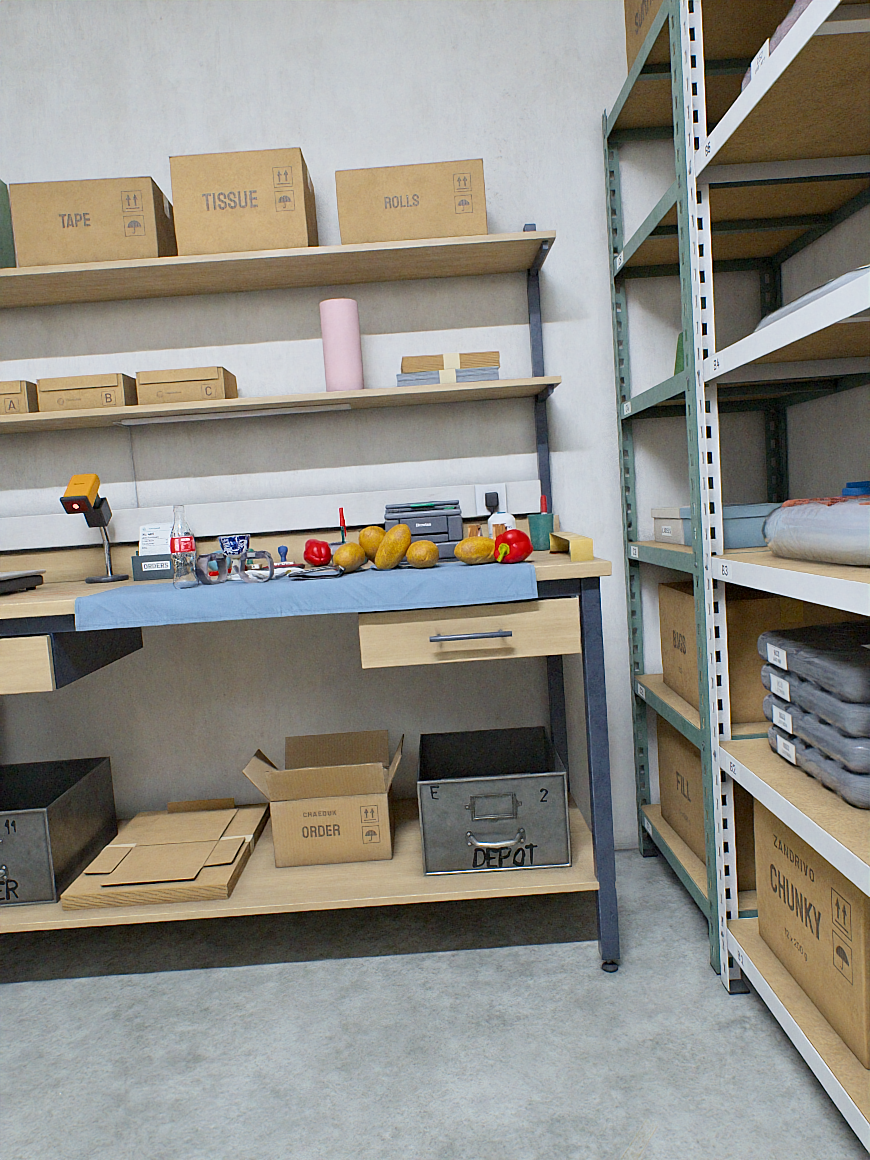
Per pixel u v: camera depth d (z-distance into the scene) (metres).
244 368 2.268
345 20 2.193
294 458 2.290
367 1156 1.319
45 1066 1.599
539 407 2.251
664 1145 1.298
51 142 2.213
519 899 2.135
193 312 2.254
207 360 2.266
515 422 2.287
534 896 2.145
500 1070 1.497
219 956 1.959
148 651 2.333
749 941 1.610
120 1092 1.510
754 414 2.291
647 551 2.059
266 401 2.036
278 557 2.291
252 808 2.255
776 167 1.570
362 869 1.902
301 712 2.352
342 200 1.974
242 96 2.208
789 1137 1.297
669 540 2.097
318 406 2.136
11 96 2.202
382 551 1.802
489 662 2.344
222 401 2.036
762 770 1.476
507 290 2.257
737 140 1.461
